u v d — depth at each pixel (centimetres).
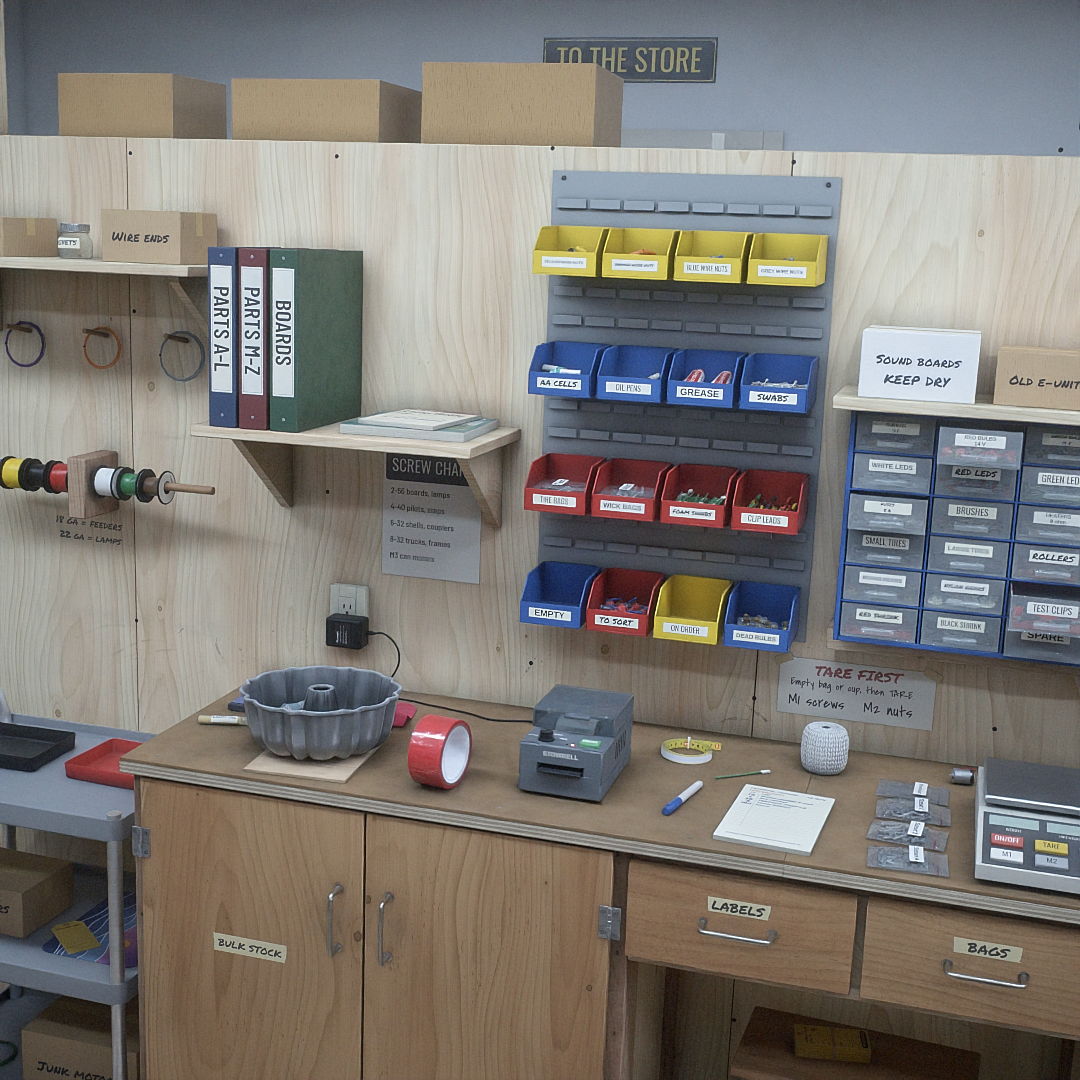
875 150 482.7
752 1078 232.1
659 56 497.0
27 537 287.3
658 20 495.3
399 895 220.5
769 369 237.2
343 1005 227.2
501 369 252.1
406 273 253.8
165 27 548.5
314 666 248.1
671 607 249.9
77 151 268.1
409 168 250.1
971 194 224.5
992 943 195.4
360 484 264.0
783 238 232.6
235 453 270.3
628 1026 219.7
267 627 275.3
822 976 203.4
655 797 222.1
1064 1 457.9
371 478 263.2
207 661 280.6
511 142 256.3
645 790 224.8
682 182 236.7
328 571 269.3
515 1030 219.0
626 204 239.3
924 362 214.0
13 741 279.6
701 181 235.8
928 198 226.4
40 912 268.9
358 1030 227.2
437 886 218.2
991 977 196.3
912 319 230.5
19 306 277.9
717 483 243.3
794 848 203.7
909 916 198.1
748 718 250.9
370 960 224.2
